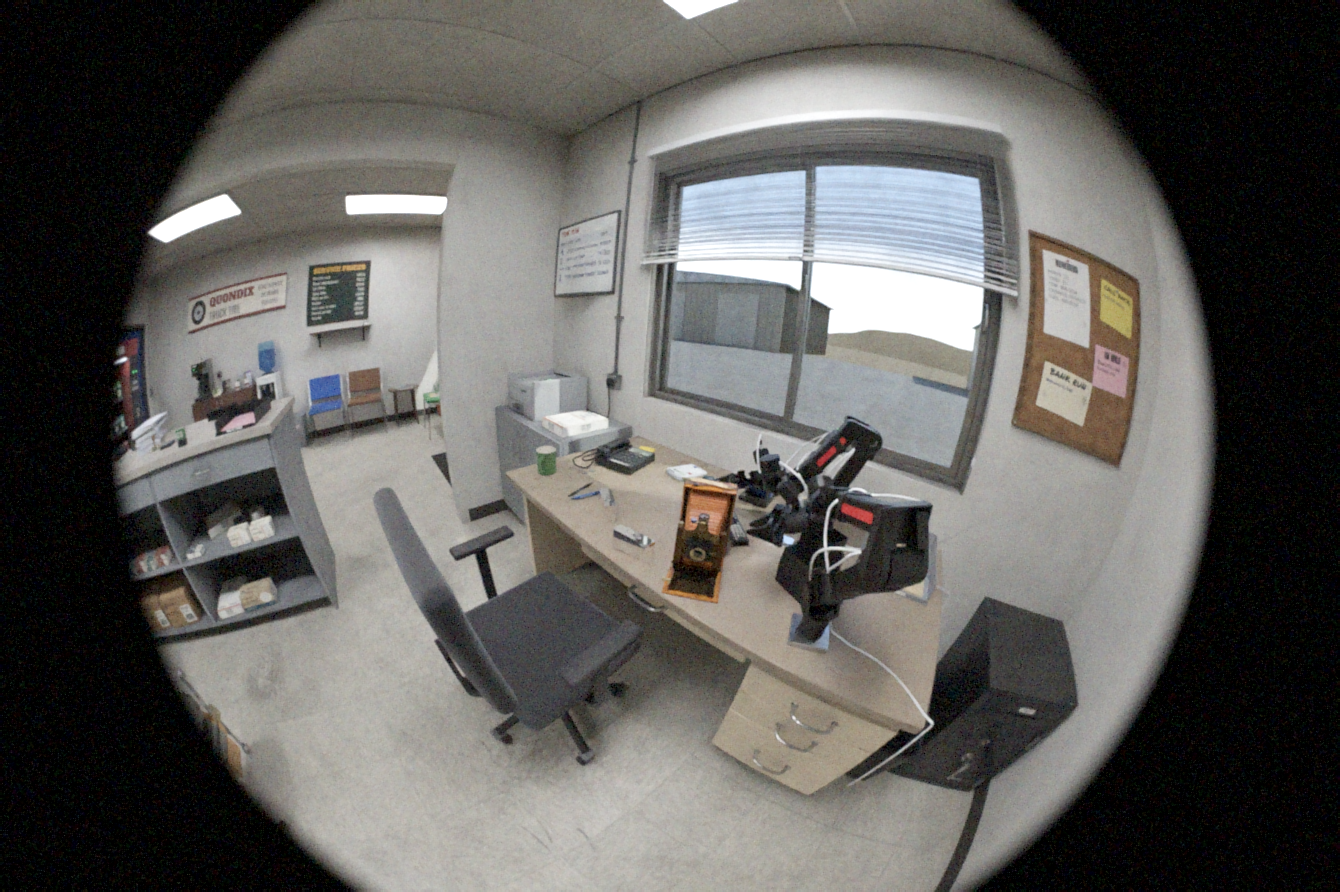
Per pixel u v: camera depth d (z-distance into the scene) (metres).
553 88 1.138
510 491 2.077
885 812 0.441
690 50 0.859
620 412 1.874
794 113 0.884
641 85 1.170
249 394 1.747
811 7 0.436
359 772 0.372
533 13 0.528
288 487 0.850
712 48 0.829
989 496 0.754
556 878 0.298
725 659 1.274
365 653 0.889
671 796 0.664
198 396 1.065
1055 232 0.402
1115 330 0.304
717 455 1.492
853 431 0.807
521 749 0.761
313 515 1.148
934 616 0.609
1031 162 0.357
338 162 0.781
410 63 0.571
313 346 2.602
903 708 0.392
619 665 0.813
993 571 0.738
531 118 1.420
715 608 0.708
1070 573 0.487
